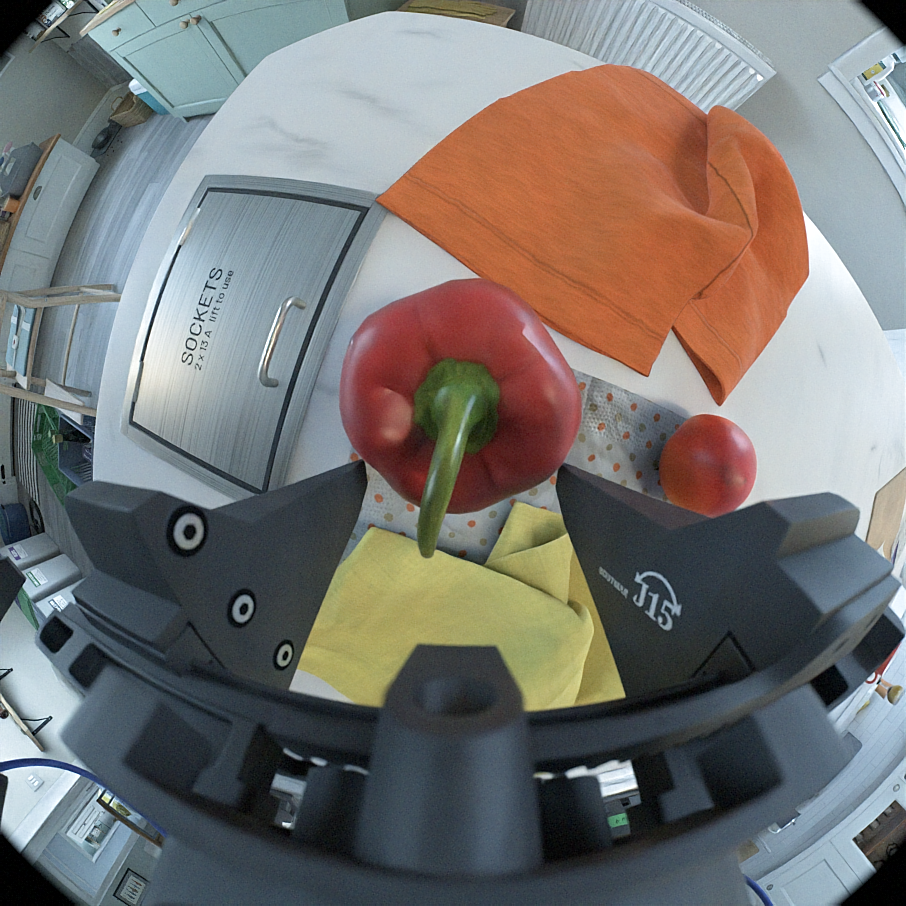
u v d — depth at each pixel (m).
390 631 0.165
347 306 0.148
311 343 0.148
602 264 0.130
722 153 0.102
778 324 0.151
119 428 0.149
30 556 0.820
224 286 0.141
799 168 0.494
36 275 0.694
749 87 0.317
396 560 0.143
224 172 0.129
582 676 0.156
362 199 0.138
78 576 1.079
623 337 0.149
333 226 0.140
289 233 0.139
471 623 0.158
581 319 0.143
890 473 0.185
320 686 0.180
